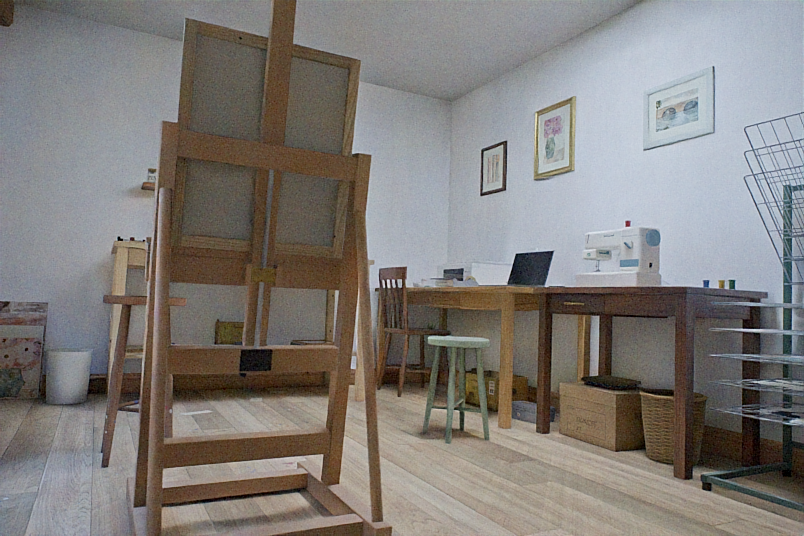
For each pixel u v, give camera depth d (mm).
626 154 3248
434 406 2870
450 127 4924
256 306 1676
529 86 4039
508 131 4220
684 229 2896
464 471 2250
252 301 1669
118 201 3743
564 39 3712
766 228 2306
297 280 1753
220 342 3796
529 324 3888
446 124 4907
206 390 3917
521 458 2472
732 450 2595
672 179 2975
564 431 2954
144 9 3532
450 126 4924
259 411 3268
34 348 3446
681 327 2292
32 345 3444
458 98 4849
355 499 1690
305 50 1689
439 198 4852
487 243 4366
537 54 3948
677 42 2998
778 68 2535
